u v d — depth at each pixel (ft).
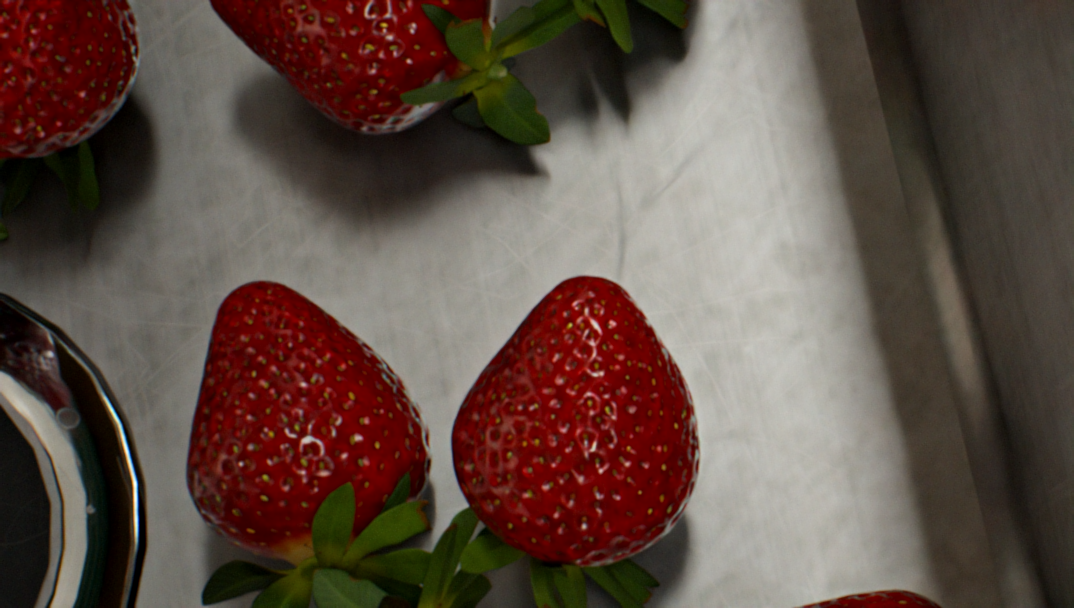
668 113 1.337
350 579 1.177
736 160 1.327
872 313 1.299
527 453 1.130
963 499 1.267
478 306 1.309
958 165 1.232
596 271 1.312
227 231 1.328
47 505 1.286
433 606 1.182
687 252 1.313
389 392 1.210
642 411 1.135
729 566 1.263
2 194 1.340
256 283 1.235
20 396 1.302
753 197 1.320
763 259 1.310
